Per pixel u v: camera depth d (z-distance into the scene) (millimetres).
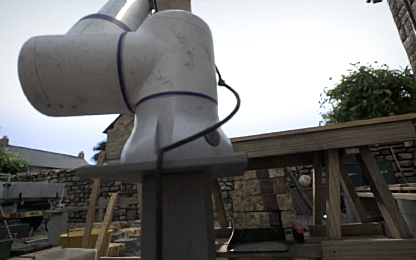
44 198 5245
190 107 365
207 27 450
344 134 843
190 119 354
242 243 1076
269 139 916
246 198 1867
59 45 390
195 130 341
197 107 370
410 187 1602
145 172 319
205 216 334
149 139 331
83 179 7458
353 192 1172
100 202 1679
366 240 769
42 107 410
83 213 7126
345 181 1195
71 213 7266
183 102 364
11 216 4574
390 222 801
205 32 437
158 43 395
